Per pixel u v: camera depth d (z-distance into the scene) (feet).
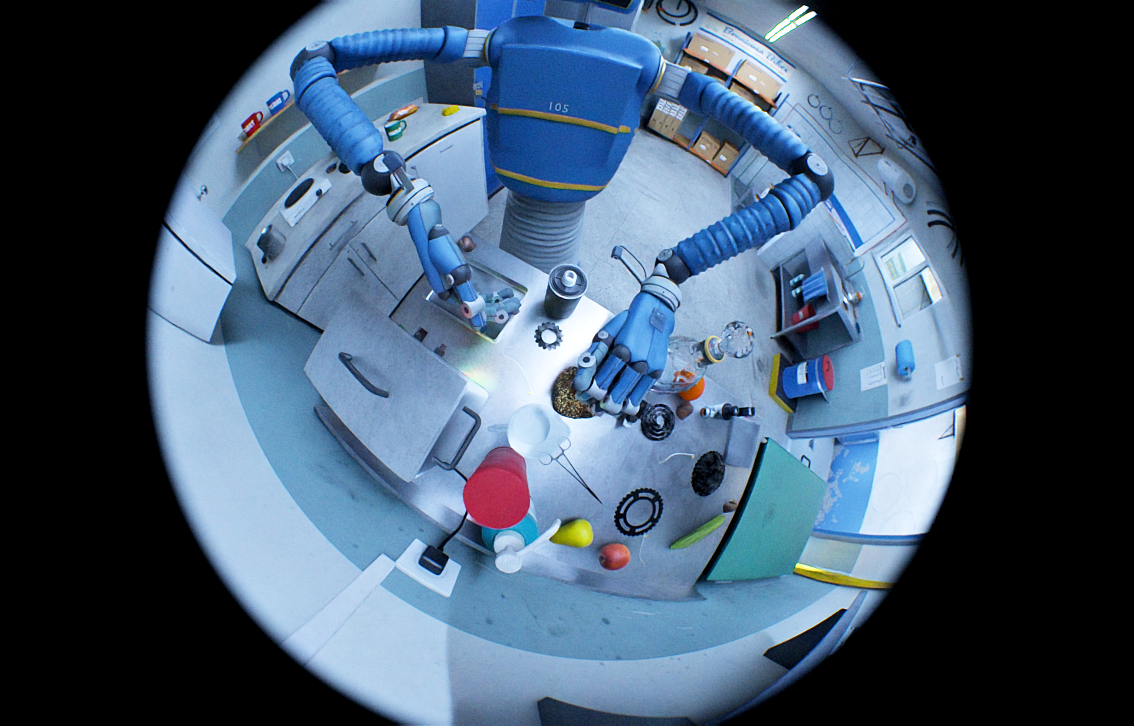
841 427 3.068
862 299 3.316
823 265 4.174
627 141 1.762
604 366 1.245
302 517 0.368
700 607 0.893
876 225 2.334
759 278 6.851
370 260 2.908
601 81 1.127
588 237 5.787
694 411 1.794
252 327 0.843
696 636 0.508
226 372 0.369
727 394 1.897
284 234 1.537
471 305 1.150
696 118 8.089
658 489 1.556
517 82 1.185
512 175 2.144
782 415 5.310
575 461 1.546
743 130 0.915
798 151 0.642
